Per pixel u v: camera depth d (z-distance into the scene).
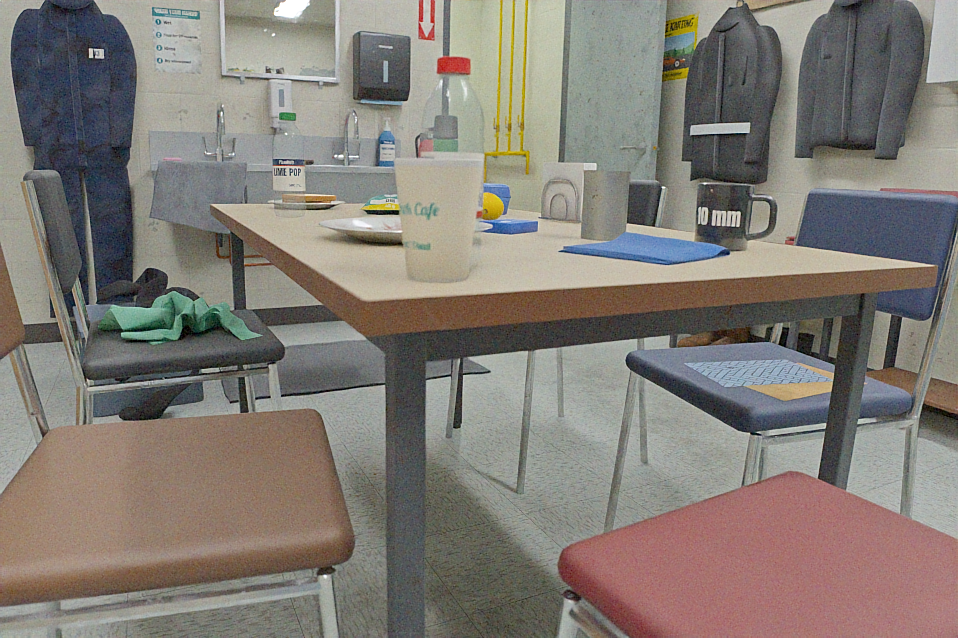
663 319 0.744
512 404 2.486
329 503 0.749
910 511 1.245
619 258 0.826
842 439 0.941
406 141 3.739
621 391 2.666
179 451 0.871
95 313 2.559
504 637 1.224
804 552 0.667
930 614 0.565
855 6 2.513
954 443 2.179
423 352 0.614
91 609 0.625
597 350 3.283
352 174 3.186
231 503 0.741
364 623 1.251
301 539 0.684
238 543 0.666
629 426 1.499
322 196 1.671
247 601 0.668
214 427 0.957
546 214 1.532
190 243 3.347
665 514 0.746
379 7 3.520
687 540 0.689
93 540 0.653
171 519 0.701
